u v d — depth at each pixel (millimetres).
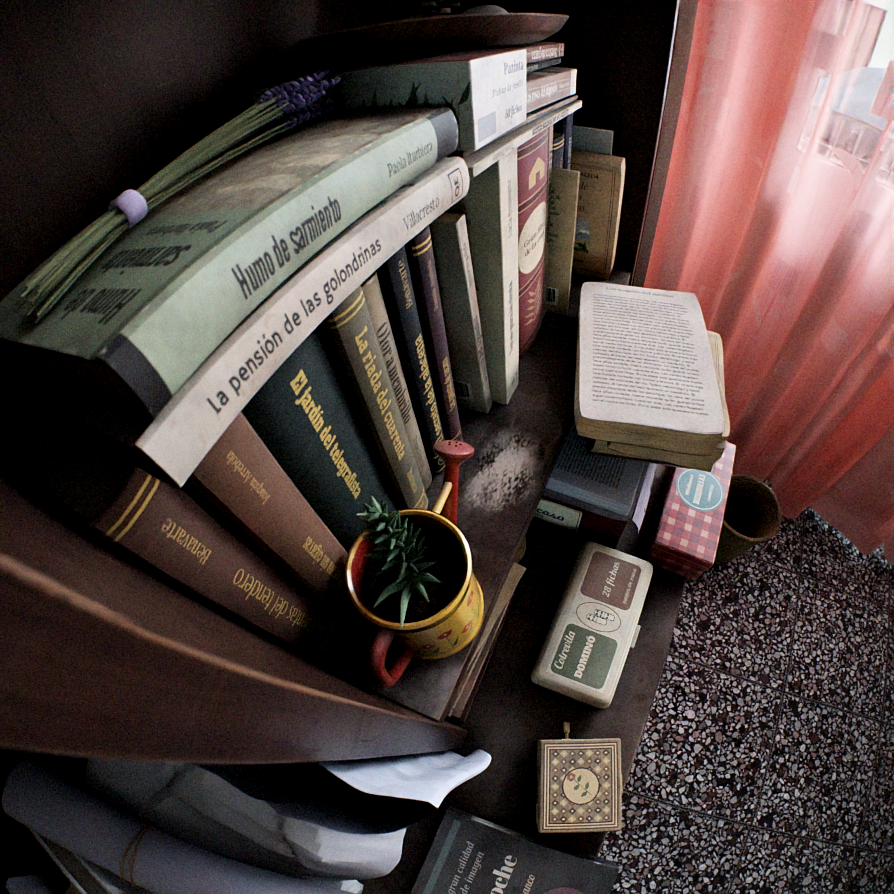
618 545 570
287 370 176
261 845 216
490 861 377
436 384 320
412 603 261
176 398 106
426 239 222
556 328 480
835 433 1043
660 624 519
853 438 968
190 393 109
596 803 380
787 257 710
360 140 138
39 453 139
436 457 370
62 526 90
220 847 221
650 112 347
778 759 1017
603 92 345
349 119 162
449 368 319
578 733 465
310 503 236
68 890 185
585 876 365
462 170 185
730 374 1036
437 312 269
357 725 139
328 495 243
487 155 203
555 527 568
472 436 410
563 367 449
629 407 369
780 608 1224
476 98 167
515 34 178
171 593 134
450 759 365
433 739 282
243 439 163
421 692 306
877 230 604
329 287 143
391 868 248
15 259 133
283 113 139
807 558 1294
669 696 1132
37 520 66
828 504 1276
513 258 304
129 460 123
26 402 159
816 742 1024
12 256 130
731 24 431
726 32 449
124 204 102
